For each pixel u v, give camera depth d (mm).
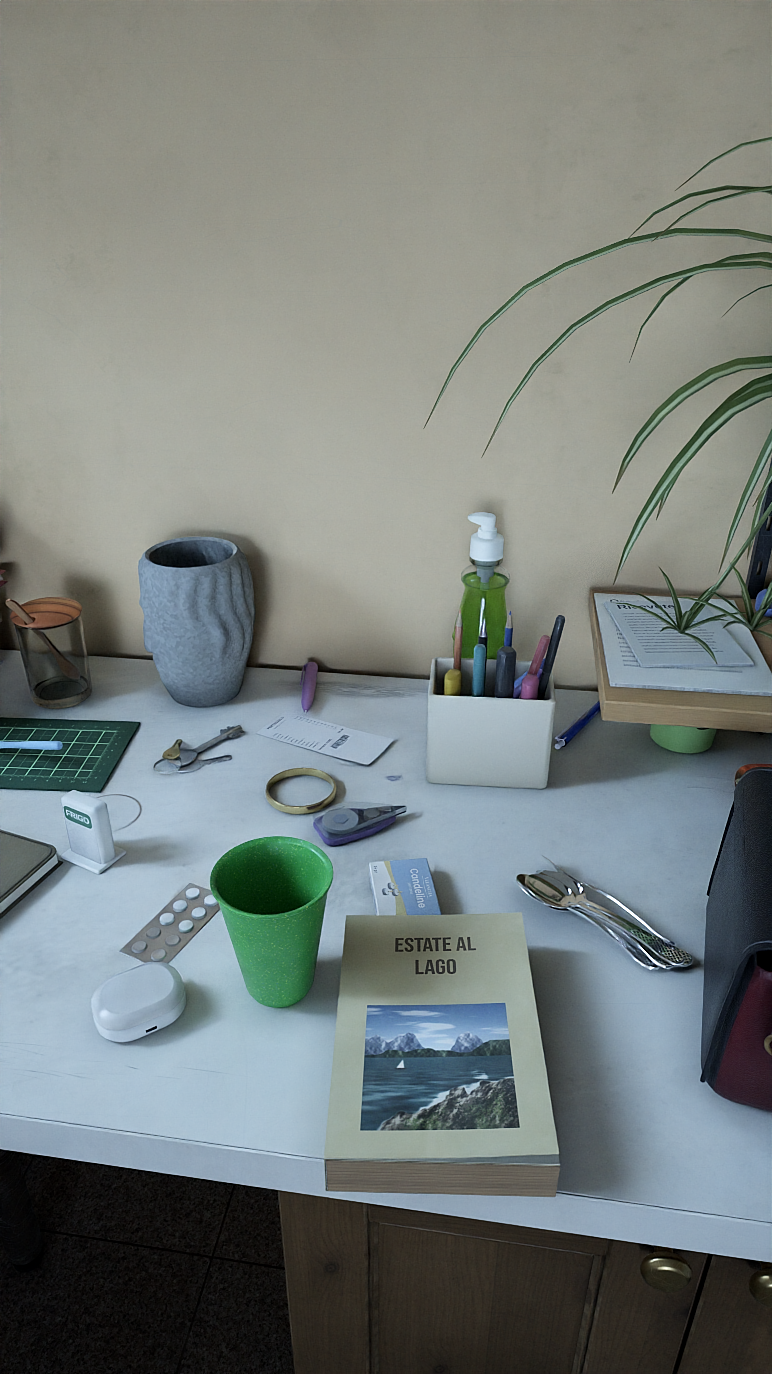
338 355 949
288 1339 1151
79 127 883
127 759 945
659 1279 558
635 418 935
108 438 1030
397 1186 533
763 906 552
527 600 1048
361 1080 567
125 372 991
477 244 881
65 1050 625
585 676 1083
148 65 850
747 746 968
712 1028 583
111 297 955
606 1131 572
